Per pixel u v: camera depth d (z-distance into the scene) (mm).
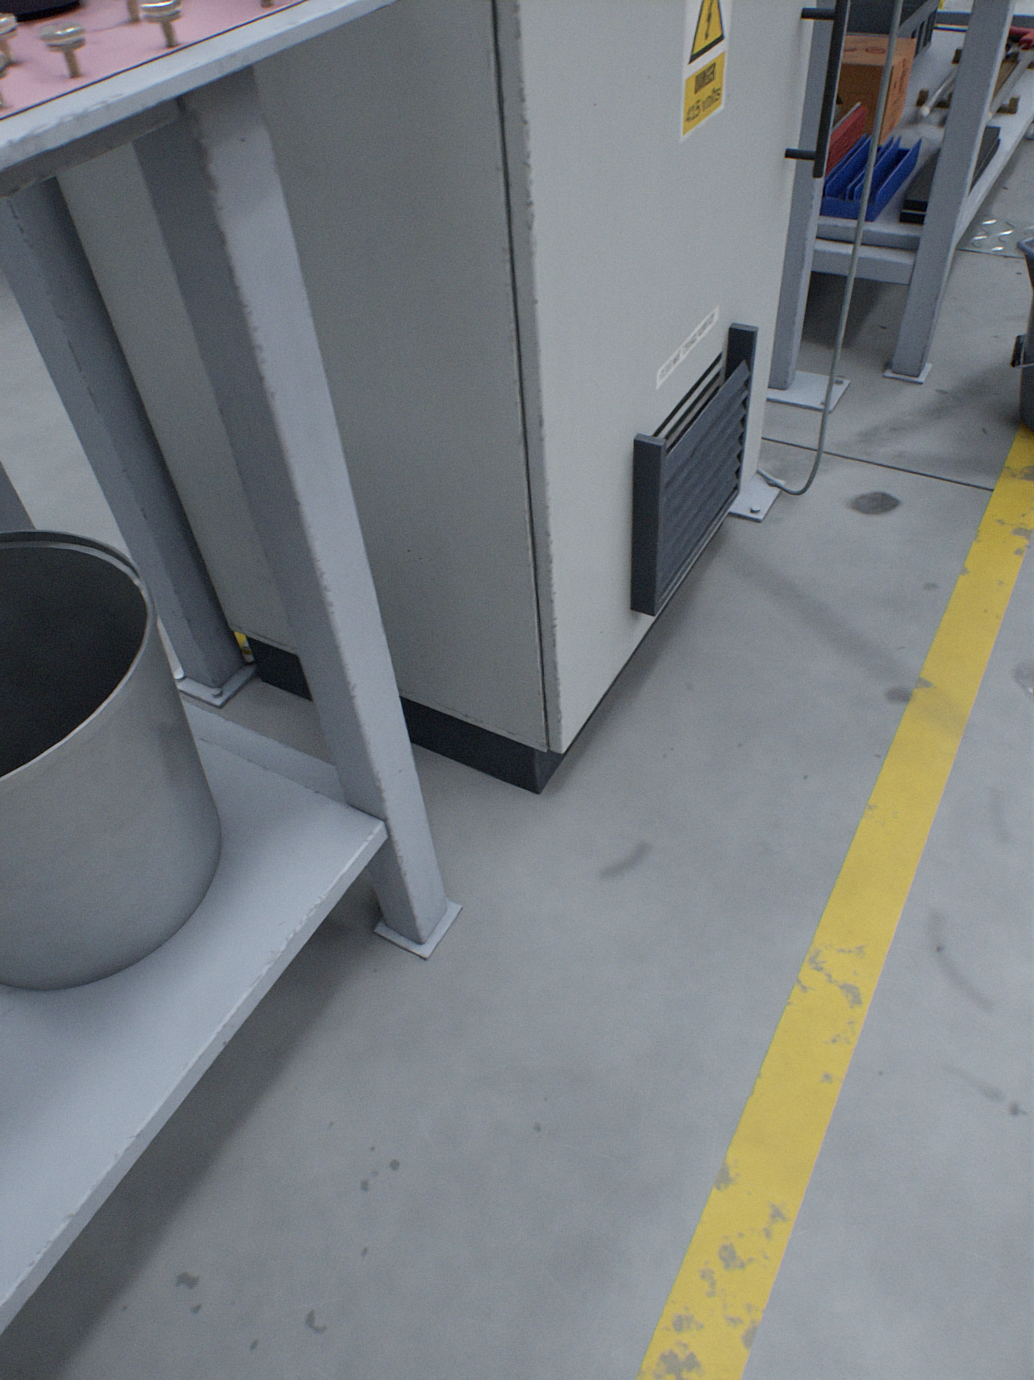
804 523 1472
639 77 718
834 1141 862
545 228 670
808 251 1558
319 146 695
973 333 1833
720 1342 765
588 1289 797
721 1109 888
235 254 505
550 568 868
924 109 1961
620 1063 923
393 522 933
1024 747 1150
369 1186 863
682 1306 784
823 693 1231
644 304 859
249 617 1195
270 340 546
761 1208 829
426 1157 877
